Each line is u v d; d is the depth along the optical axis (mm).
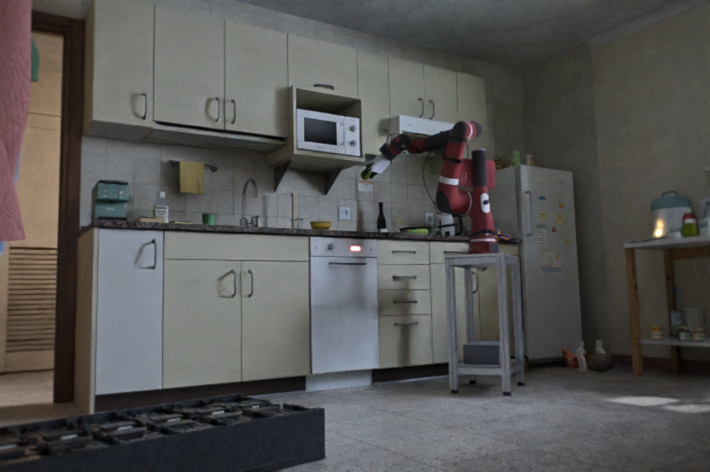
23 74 900
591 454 1956
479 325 4034
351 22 4337
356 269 3576
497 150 5094
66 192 3350
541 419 2527
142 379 2909
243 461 1773
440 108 4376
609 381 3578
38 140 5024
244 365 3176
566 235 4507
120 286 2900
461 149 3349
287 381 3357
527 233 4298
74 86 3416
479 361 3276
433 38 4635
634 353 3810
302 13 4185
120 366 2864
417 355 3751
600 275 4605
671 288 4046
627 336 4396
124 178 3520
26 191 4942
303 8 4113
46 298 5081
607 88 4609
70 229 3333
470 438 2215
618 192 4499
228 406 2108
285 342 3308
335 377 3528
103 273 2866
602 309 4580
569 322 4431
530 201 4281
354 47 4446
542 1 4090
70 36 3441
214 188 3793
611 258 4529
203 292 3103
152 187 3597
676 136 4135
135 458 1563
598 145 4660
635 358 3803
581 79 4815
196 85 3453
